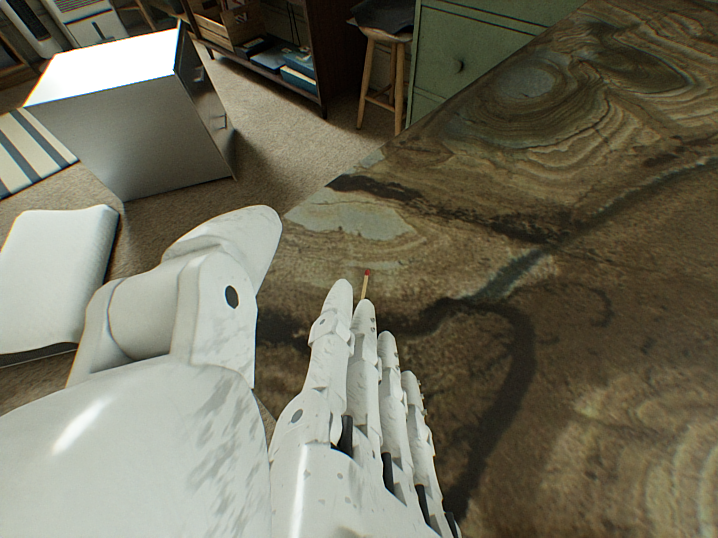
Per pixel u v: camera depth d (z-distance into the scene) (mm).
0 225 1304
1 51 1882
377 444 96
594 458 161
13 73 1955
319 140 1531
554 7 673
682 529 145
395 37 1098
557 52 401
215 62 2042
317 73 1401
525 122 322
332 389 91
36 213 1184
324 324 120
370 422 100
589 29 433
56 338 935
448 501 154
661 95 338
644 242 234
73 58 1157
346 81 1552
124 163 1214
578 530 146
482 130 317
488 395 180
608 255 229
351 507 61
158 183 1320
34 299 1001
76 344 964
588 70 373
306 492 62
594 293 212
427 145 308
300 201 1305
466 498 154
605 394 178
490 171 283
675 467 158
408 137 316
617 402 175
